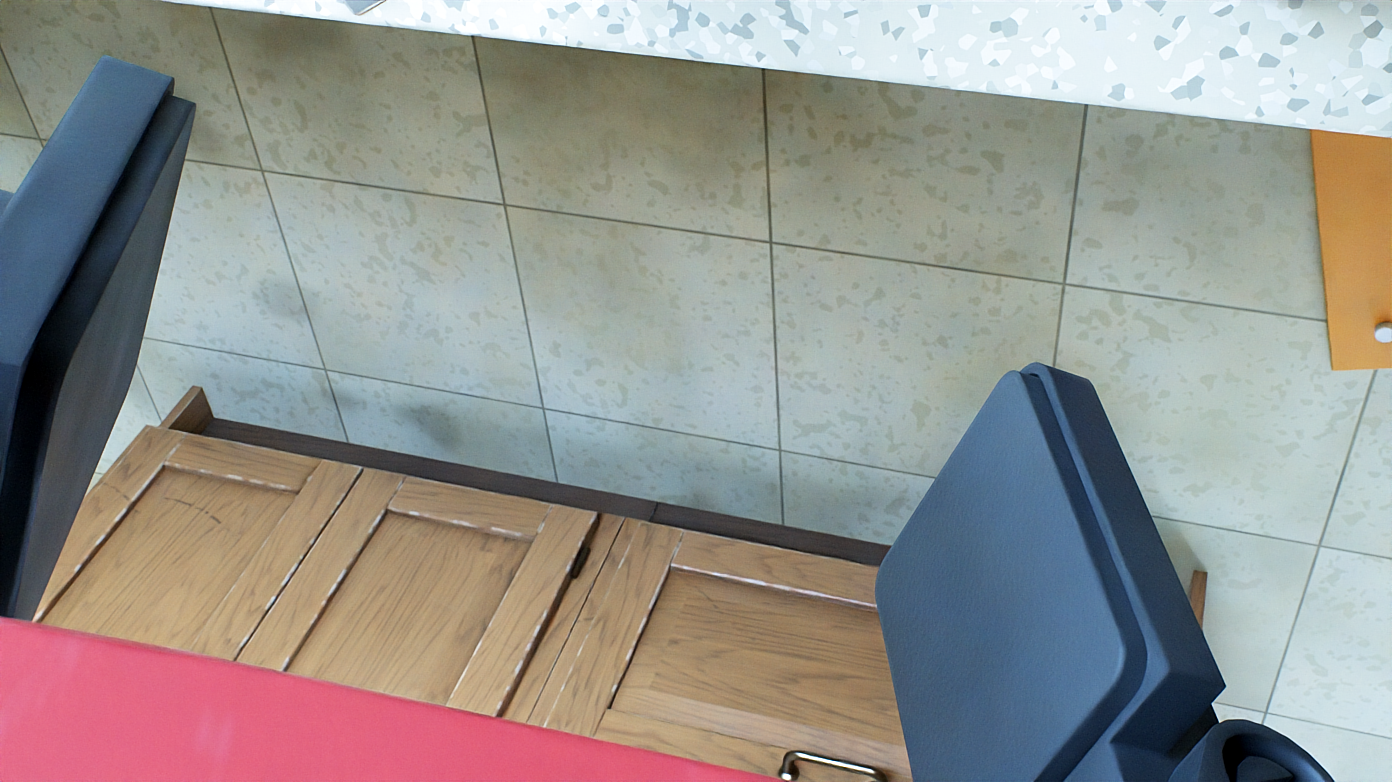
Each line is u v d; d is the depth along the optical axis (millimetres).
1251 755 109
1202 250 1405
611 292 1669
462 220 1663
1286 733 1830
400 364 1859
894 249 1512
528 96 1519
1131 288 1458
